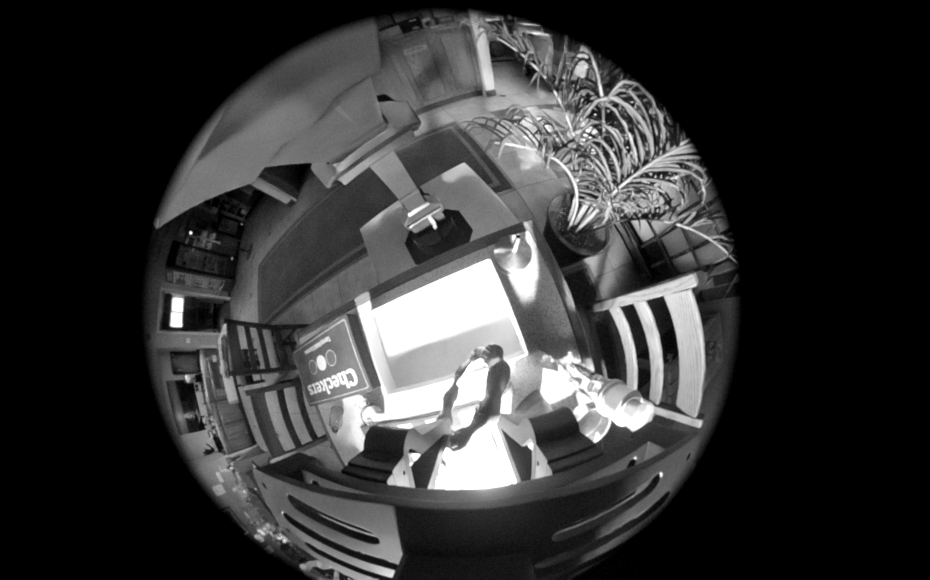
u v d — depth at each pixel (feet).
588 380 0.424
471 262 1.210
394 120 0.269
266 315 5.946
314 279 4.981
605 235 2.018
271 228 6.723
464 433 0.327
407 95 3.643
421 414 1.214
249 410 6.866
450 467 1.096
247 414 7.090
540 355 0.956
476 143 3.915
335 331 1.333
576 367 0.508
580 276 3.067
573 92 0.564
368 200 4.661
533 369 1.046
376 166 0.663
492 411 0.303
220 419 4.885
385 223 1.981
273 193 4.943
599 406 0.355
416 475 0.240
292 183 5.648
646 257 2.304
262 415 1.640
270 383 3.243
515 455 0.249
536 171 3.426
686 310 0.503
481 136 3.896
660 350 0.821
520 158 3.553
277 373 3.112
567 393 0.962
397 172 0.767
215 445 3.523
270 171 4.267
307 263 5.189
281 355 3.338
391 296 1.349
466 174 1.766
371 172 4.811
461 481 1.058
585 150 0.905
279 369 3.055
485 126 0.617
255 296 6.561
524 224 1.138
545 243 1.081
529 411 0.855
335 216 5.012
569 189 3.182
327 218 5.132
